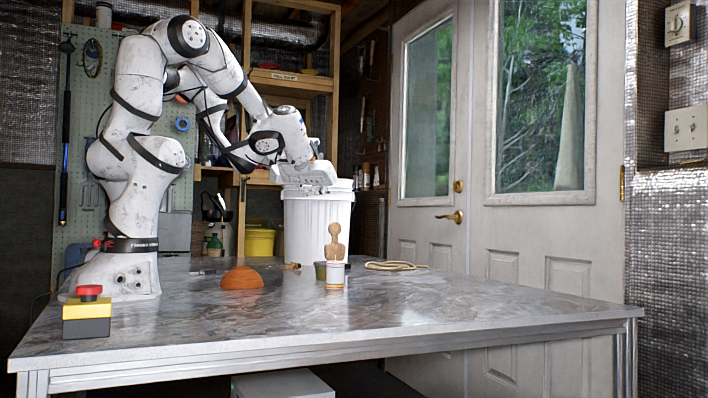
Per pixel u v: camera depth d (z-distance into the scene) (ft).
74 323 2.653
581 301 4.318
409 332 3.164
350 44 12.739
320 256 6.699
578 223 5.486
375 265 6.749
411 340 3.207
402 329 3.143
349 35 12.824
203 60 4.530
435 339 3.281
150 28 4.274
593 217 5.308
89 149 4.095
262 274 5.612
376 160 11.026
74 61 7.893
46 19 11.119
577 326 3.805
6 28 10.830
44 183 10.711
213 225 10.438
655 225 4.550
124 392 6.451
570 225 5.586
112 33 8.102
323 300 4.020
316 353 2.970
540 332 3.690
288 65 13.150
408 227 8.958
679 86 4.935
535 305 4.052
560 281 5.696
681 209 4.336
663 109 5.006
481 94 7.146
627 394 4.013
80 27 7.934
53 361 2.368
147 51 4.032
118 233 3.924
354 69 12.639
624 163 4.977
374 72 11.287
